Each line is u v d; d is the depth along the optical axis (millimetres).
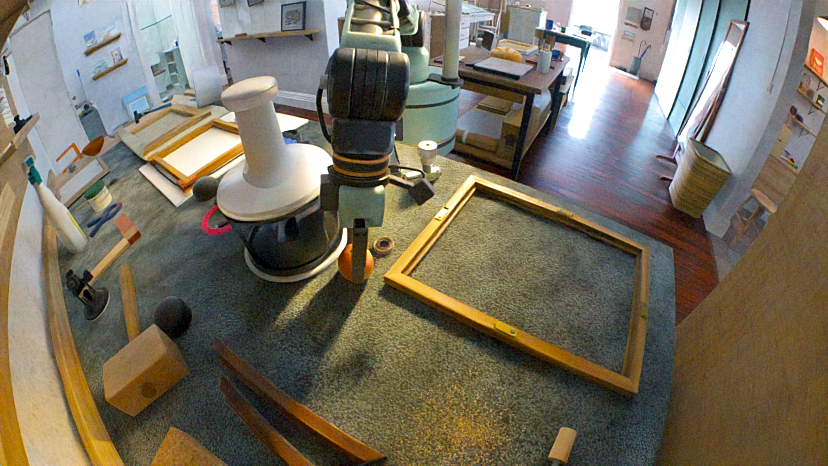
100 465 159
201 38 3316
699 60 2328
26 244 316
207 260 443
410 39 824
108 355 302
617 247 471
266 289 410
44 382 180
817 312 111
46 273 331
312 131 746
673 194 1998
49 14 441
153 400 269
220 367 323
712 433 199
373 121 299
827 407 59
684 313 1314
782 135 1266
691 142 1736
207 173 608
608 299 403
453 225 506
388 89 264
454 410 306
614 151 2519
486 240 483
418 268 443
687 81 2742
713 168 1563
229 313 379
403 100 274
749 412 159
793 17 527
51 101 733
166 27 3797
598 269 443
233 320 372
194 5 2899
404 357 350
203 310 378
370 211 327
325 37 2302
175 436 232
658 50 4800
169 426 257
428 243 467
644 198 2024
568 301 403
